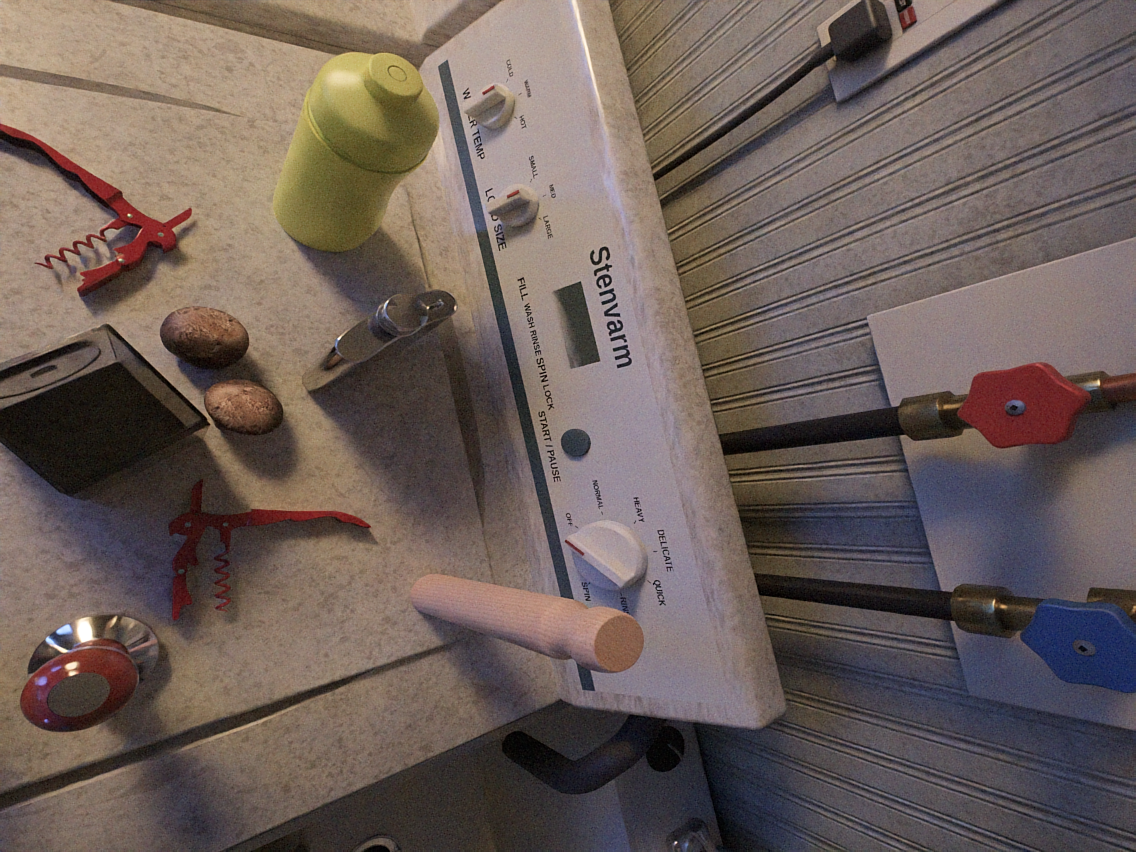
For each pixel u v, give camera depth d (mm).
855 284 446
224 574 383
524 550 516
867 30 386
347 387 452
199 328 374
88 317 373
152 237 390
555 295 467
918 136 396
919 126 395
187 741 371
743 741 611
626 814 591
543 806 705
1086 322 326
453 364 521
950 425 345
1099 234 332
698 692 425
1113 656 276
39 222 368
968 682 405
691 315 579
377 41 537
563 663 494
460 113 506
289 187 399
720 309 550
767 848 608
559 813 679
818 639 520
